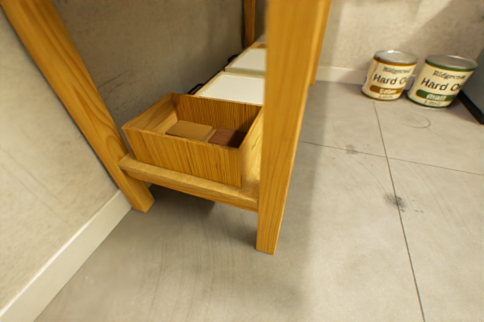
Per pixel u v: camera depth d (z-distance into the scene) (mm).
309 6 202
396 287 531
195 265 586
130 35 596
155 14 665
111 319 499
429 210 694
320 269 569
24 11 324
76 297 535
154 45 690
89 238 598
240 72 979
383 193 751
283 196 409
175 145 457
